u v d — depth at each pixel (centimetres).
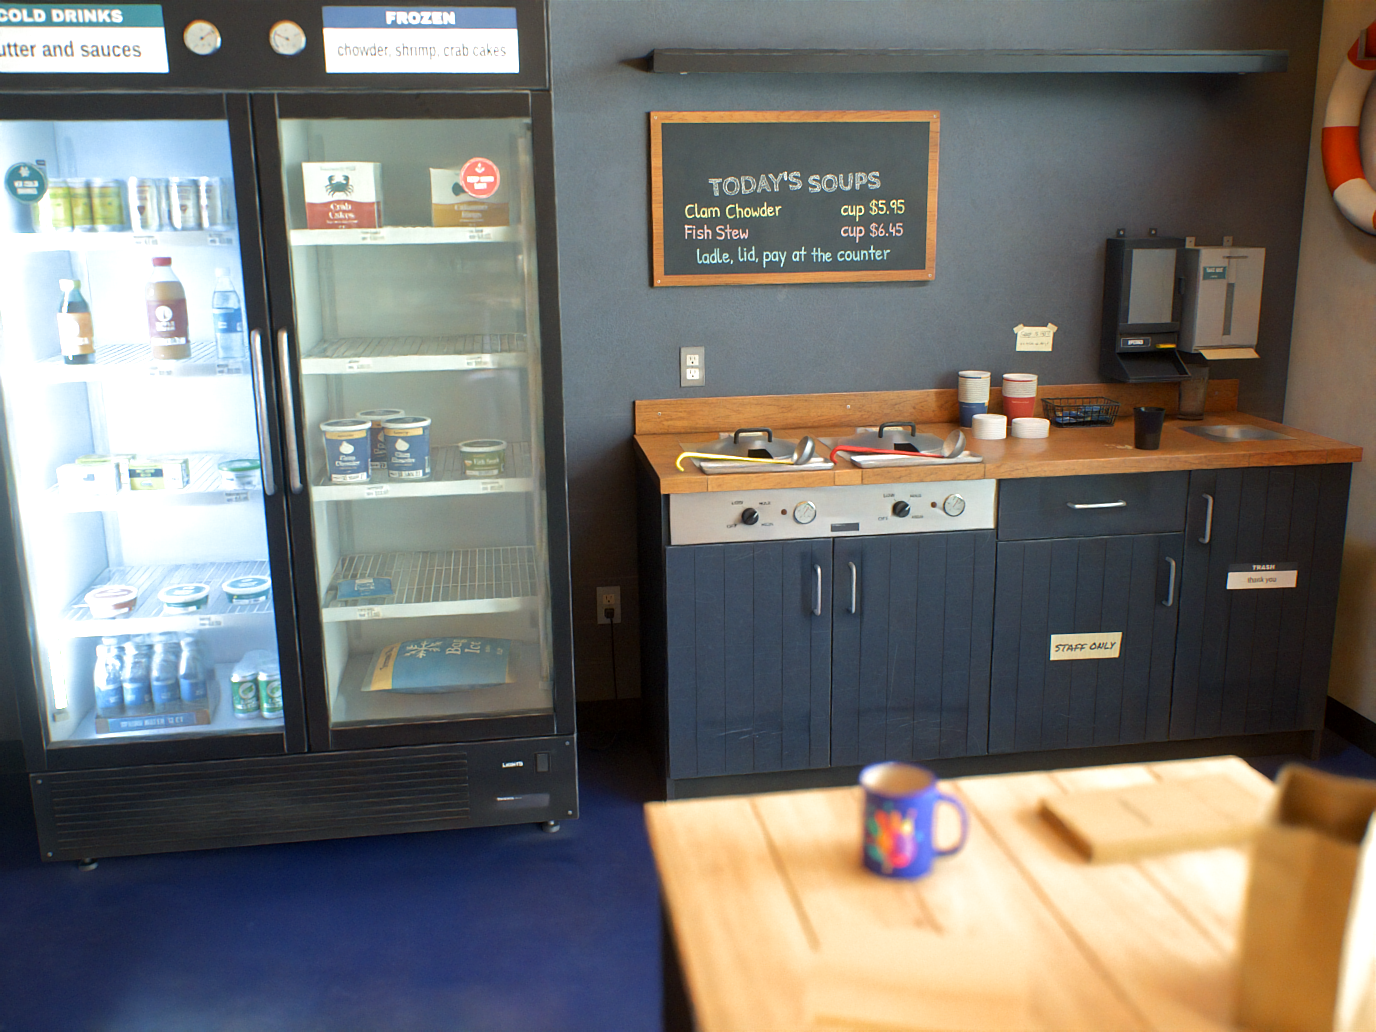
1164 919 132.8
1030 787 162.5
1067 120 375.6
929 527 334.7
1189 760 371.0
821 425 384.3
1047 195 379.9
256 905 302.3
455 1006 263.6
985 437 363.3
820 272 373.1
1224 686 358.6
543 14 279.5
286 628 302.7
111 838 308.5
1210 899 136.4
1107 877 141.0
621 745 387.6
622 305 369.0
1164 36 374.1
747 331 376.1
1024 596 343.1
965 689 347.0
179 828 310.9
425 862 320.9
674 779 348.4
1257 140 385.5
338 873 316.2
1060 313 389.0
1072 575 343.8
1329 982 109.3
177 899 305.4
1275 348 402.1
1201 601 351.4
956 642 343.3
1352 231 371.0
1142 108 378.1
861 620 337.8
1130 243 374.5
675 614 329.8
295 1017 260.7
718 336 375.2
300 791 312.7
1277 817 119.7
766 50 339.1
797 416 382.6
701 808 158.1
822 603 335.0
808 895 138.2
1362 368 369.6
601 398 374.3
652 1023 257.3
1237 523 347.5
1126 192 383.3
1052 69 351.4
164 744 304.8
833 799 160.0
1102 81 374.4
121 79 270.2
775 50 339.4
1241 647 356.6
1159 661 353.8
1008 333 388.0
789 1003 119.8
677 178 360.9
